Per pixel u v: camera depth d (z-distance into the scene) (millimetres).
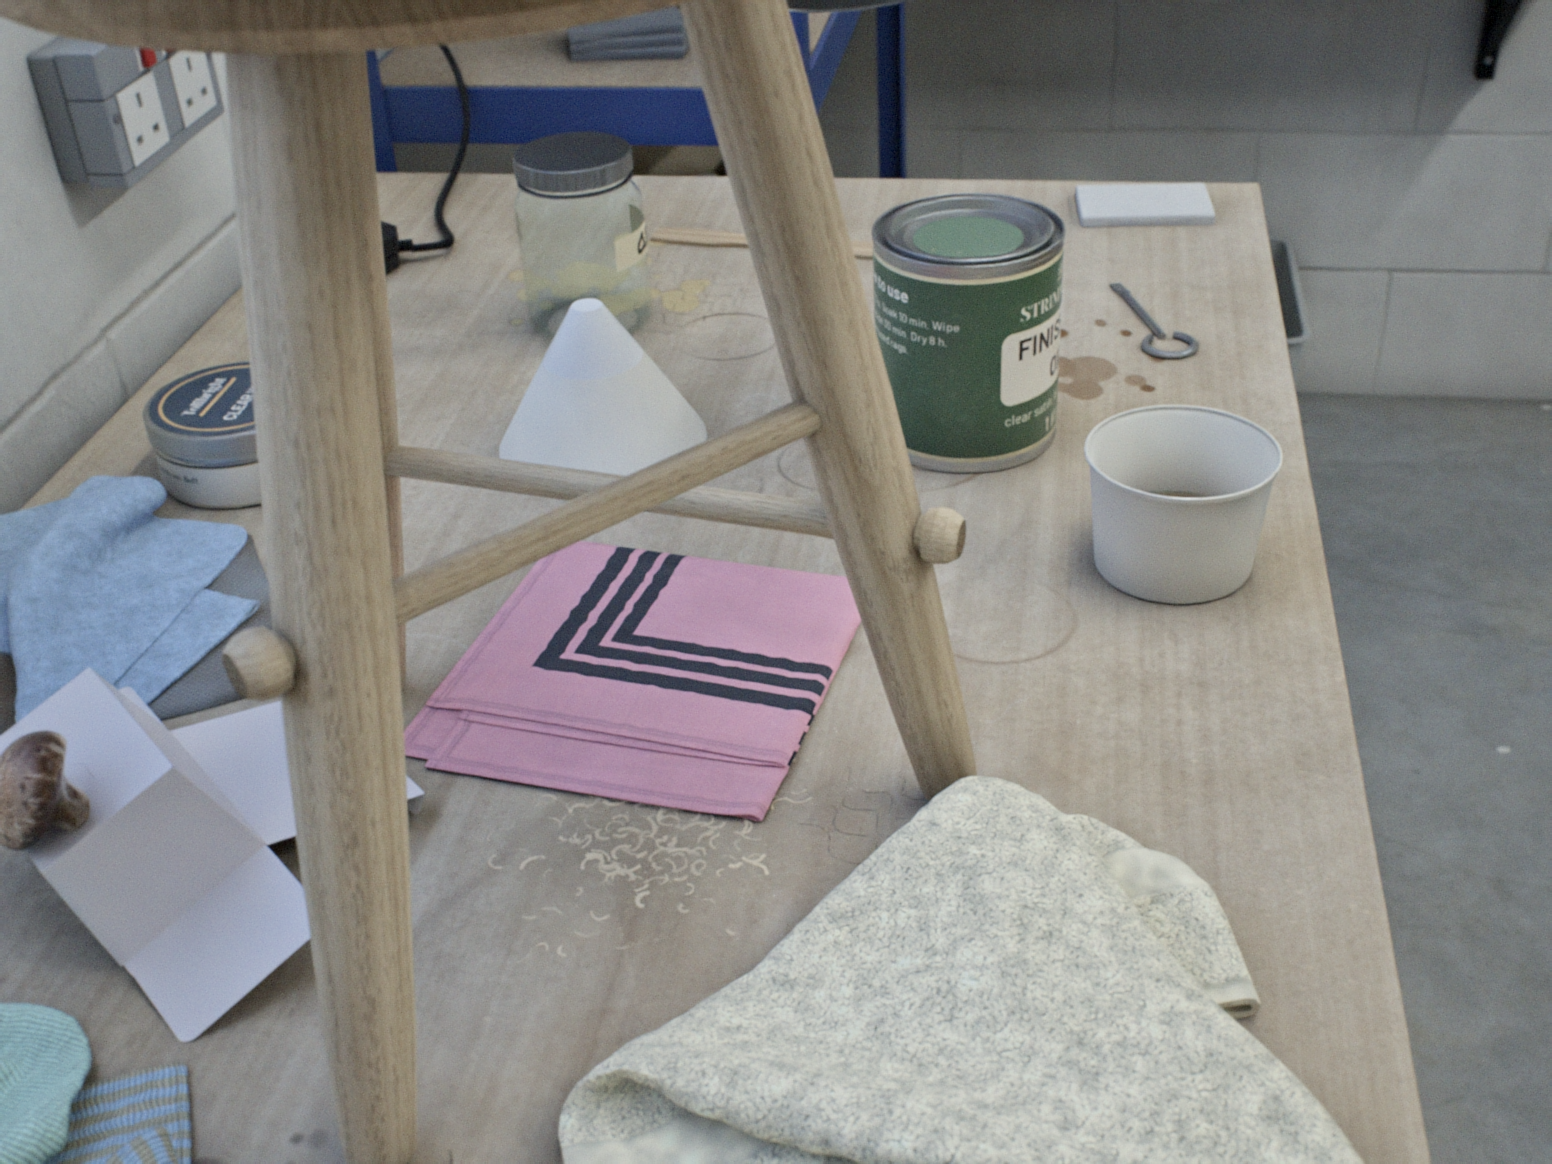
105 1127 648
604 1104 630
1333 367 2851
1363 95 2600
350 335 503
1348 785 781
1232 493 939
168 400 1042
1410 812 2024
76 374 1129
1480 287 2738
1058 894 671
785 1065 614
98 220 1145
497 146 1917
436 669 886
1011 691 849
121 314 1178
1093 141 2701
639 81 1474
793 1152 607
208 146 1284
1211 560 885
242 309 1267
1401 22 2533
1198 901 694
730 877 750
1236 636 878
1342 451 2717
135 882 708
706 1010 660
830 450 657
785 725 826
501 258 1324
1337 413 2819
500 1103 654
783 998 664
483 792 804
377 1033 593
